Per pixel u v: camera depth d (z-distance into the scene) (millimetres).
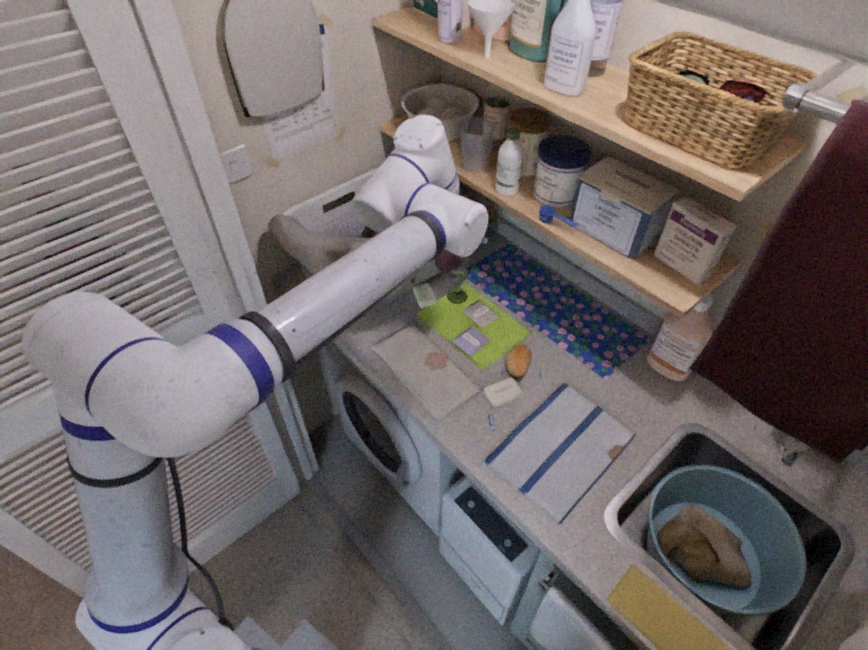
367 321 1602
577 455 1316
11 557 2006
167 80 1031
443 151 1074
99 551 829
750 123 906
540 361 1514
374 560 2017
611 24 1144
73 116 939
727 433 1371
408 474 1776
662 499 1349
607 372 1491
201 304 1339
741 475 1312
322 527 2099
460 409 1404
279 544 2053
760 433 1372
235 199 1483
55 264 1069
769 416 901
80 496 774
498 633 1867
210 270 1301
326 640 1833
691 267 1212
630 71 1014
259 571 1988
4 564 1989
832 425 835
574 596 1282
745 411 1415
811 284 751
